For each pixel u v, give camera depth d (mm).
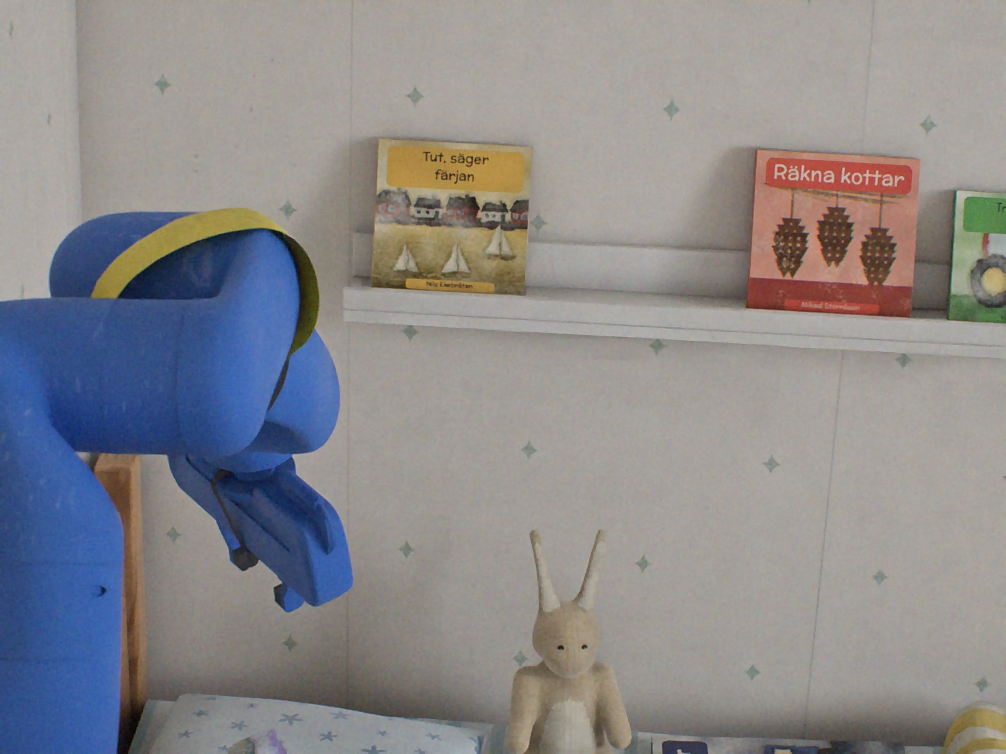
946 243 2578
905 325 2510
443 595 2791
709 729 2842
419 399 2692
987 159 2537
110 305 1326
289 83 2553
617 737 2651
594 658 2631
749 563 2749
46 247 2475
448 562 2773
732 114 2536
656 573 2762
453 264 2563
